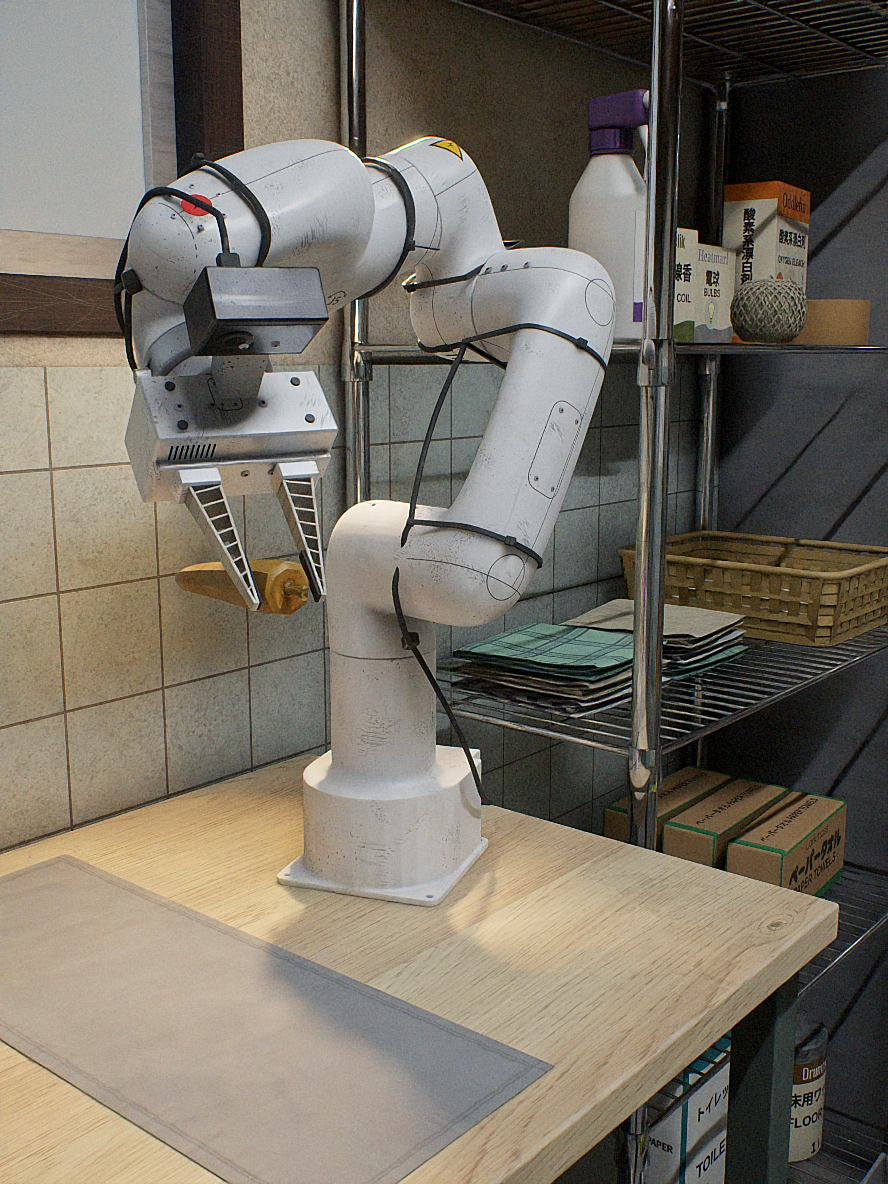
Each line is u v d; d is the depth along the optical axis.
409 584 0.848
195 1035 0.728
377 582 0.875
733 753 1.910
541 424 0.830
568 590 1.587
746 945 0.841
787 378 1.768
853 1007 1.842
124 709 1.080
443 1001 0.768
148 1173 0.606
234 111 1.093
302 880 0.932
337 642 0.918
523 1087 0.676
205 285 0.658
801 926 0.869
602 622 1.375
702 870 0.964
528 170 1.428
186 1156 0.619
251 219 0.735
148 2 1.052
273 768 1.204
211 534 0.702
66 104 1.016
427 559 0.833
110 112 1.049
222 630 1.154
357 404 1.217
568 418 0.843
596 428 1.592
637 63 1.544
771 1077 0.910
